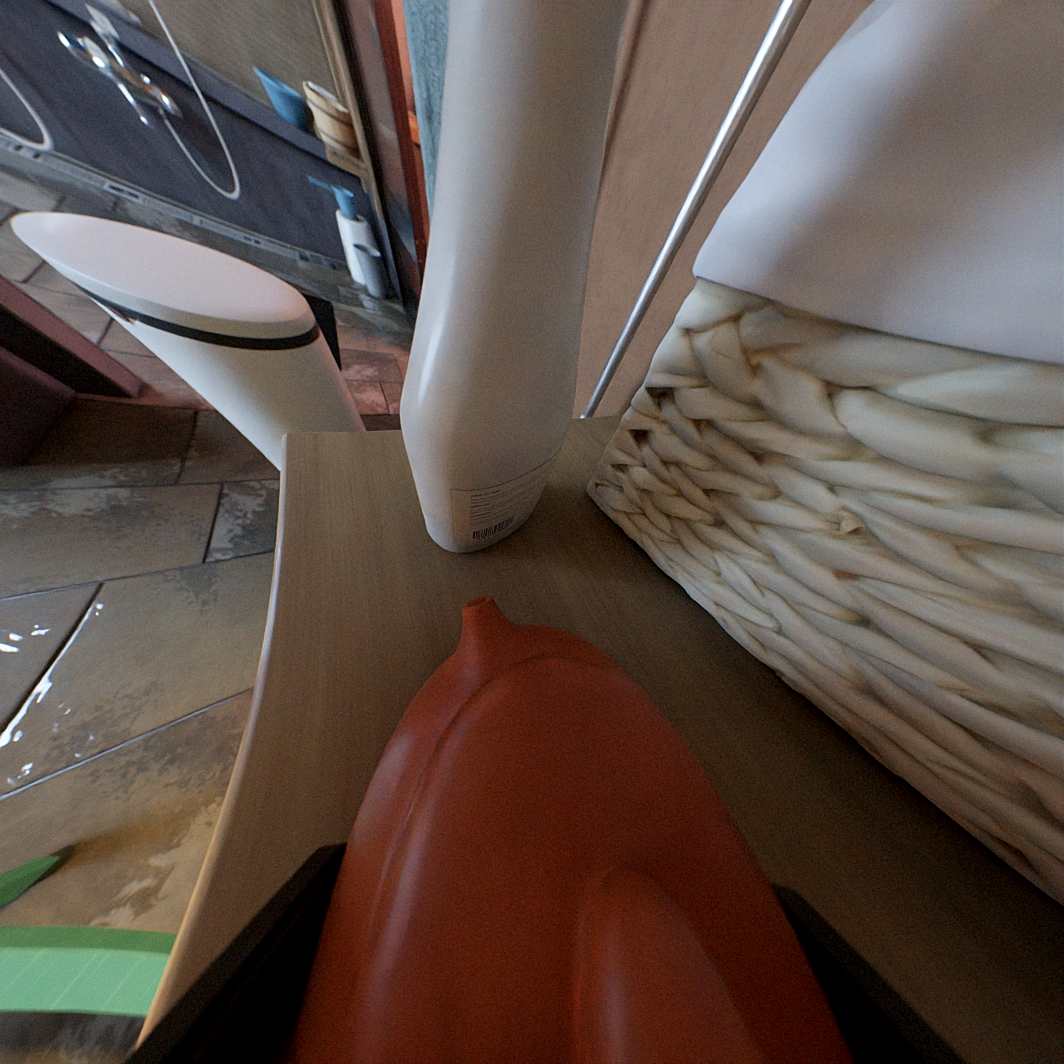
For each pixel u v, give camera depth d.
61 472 0.878
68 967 0.419
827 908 0.094
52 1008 0.410
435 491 0.091
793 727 0.121
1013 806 0.099
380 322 1.979
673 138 0.303
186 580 0.755
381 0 1.130
